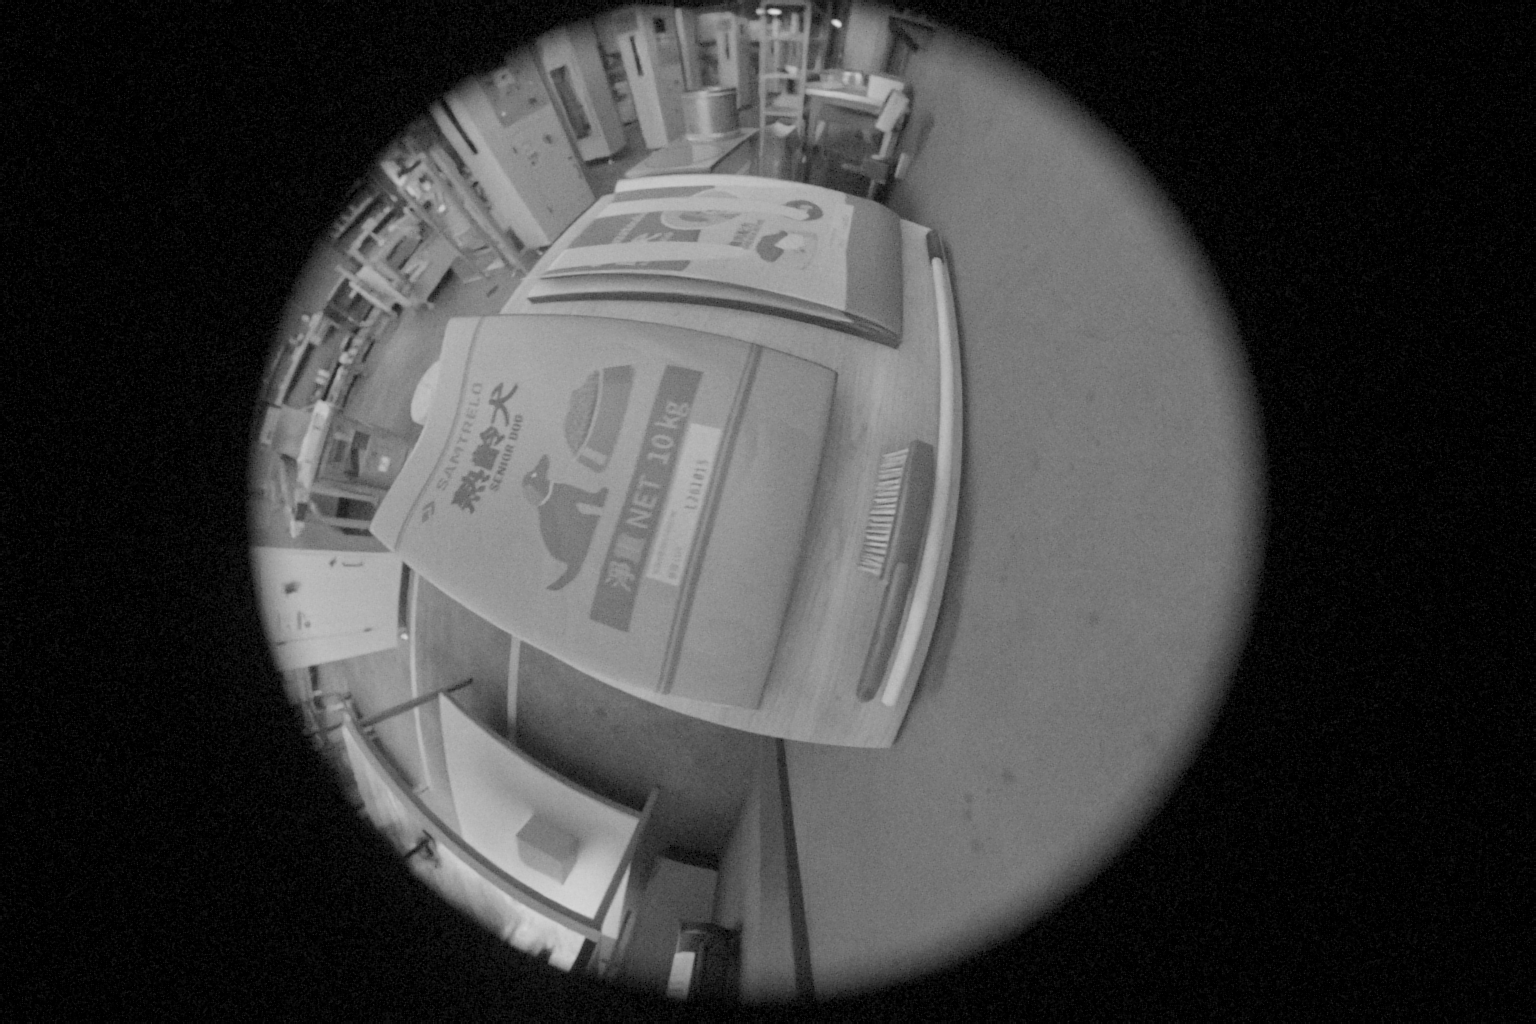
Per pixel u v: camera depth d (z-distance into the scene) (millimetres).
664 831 782
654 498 256
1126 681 67
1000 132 150
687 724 908
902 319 335
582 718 899
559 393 261
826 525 308
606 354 259
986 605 226
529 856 412
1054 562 159
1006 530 227
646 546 243
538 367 258
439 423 266
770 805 490
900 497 257
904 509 250
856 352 348
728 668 232
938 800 155
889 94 365
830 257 354
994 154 187
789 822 386
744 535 249
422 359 1293
